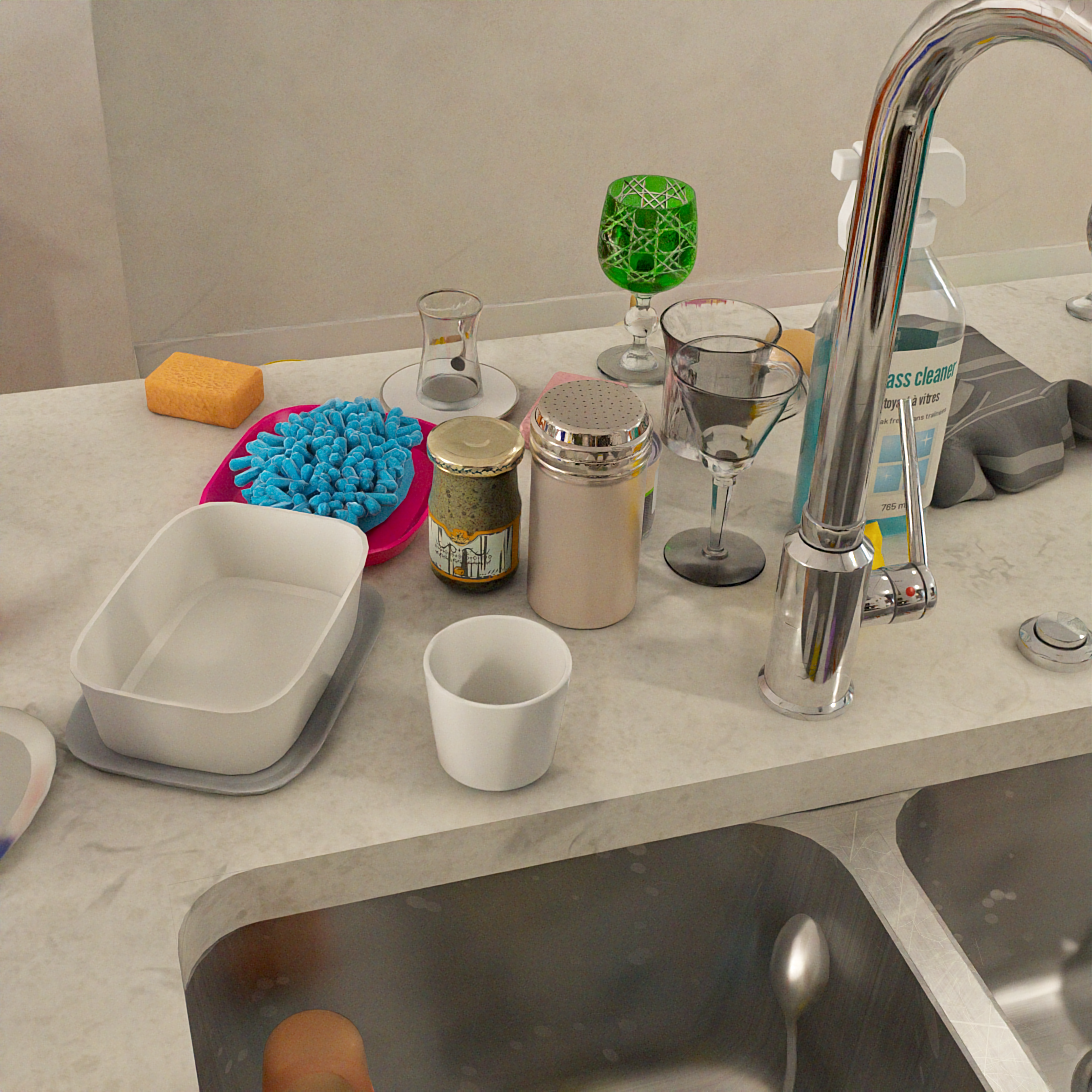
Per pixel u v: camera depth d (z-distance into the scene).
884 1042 0.871
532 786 0.878
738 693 0.949
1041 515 1.119
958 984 0.827
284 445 1.096
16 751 0.883
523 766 0.857
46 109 2.398
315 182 2.928
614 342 1.309
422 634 0.985
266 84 2.799
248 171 2.878
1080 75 3.290
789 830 0.915
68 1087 0.710
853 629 0.905
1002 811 0.985
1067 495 1.142
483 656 0.896
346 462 1.070
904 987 0.843
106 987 0.756
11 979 0.758
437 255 3.084
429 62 2.864
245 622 0.978
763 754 0.906
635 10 2.925
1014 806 0.986
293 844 0.836
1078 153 3.398
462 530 0.981
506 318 3.194
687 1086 1.007
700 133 3.105
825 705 0.930
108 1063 0.721
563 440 0.920
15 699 0.922
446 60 2.872
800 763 0.903
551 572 0.975
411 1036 0.930
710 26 2.986
